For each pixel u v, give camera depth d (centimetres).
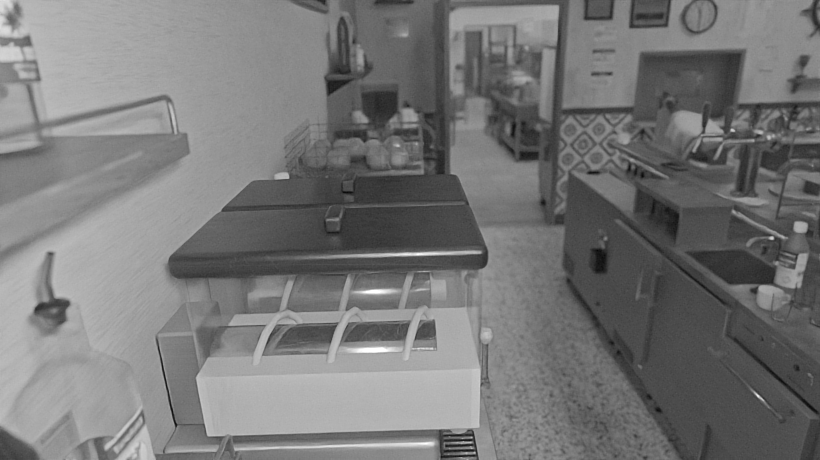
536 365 304.4
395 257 65.1
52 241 60.8
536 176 721.4
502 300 381.3
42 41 60.1
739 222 267.5
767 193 249.1
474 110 1418.0
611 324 310.6
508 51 1194.7
